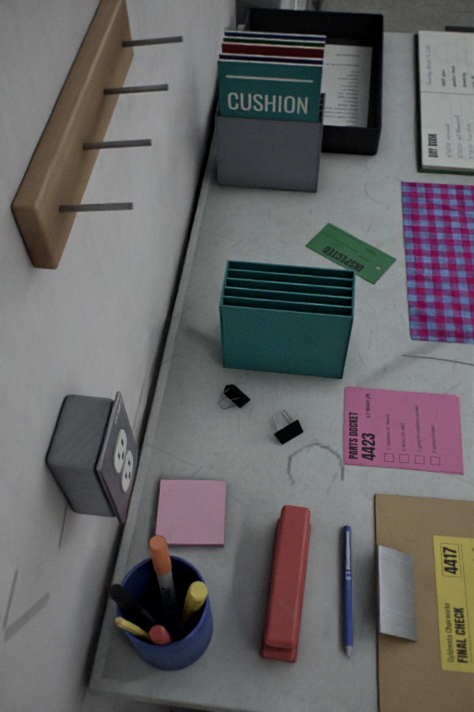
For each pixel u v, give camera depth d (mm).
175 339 954
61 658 650
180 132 969
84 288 615
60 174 482
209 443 864
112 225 683
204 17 1069
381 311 973
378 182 1119
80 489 587
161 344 976
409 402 889
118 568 779
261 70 946
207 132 1198
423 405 886
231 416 884
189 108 1018
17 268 470
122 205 475
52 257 484
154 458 854
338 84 1257
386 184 1116
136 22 700
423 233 1053
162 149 868
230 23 1349
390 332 953
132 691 708
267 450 857
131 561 783
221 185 1121
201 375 920
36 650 579
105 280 677
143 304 845
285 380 913
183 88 961
